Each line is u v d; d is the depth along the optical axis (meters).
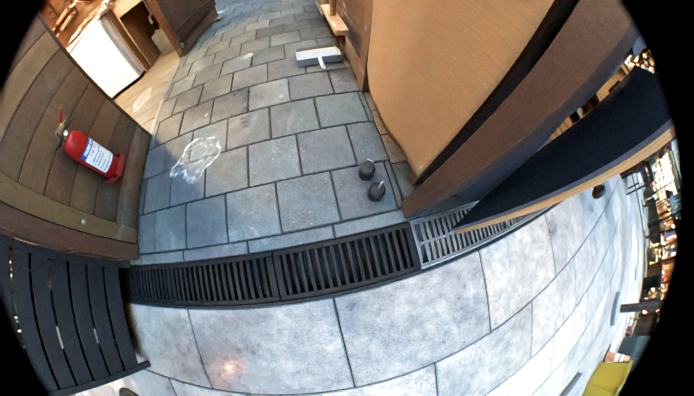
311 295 0.599
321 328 0.563
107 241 0.439
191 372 0.464
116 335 0.344
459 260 0.624
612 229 0.566
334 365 0.516
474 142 0.277
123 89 1.081
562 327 0.436
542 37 0.107
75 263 0.273
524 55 0.153
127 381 0.344
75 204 0.300
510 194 0.393
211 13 1.225
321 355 0.530
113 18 0.425
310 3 1.301
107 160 0.433
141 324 0.508
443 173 0.396
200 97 0.900
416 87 0.366
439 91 0.311
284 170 0.737
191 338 0.522
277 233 0.665
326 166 0.740
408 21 0.287
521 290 0.559
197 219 0.677
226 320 0.560
